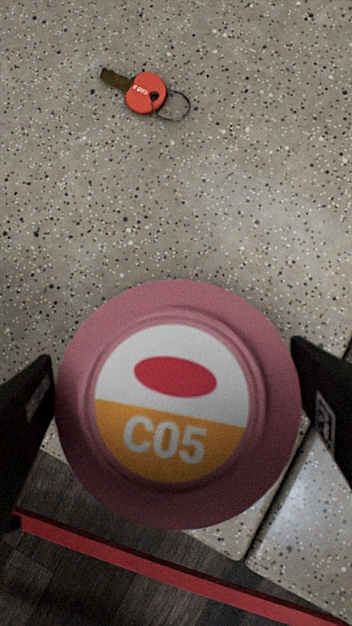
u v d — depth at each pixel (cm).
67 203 30.9
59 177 31.2
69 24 32.9
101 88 31.9
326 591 26.1
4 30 33.4
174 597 111.4
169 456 13.5
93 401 13.9
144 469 13.5
